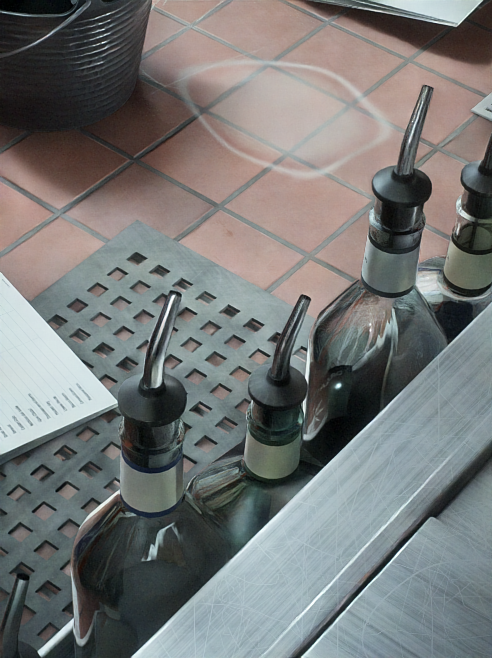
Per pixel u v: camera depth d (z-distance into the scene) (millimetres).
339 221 2099
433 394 834
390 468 796
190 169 2164
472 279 981
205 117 2249
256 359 1909
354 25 2432
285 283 2008
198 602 733
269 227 2084
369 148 2214
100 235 2058
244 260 2036
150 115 2247
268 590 739
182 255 2029
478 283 984
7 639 719
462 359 854
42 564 1671
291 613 731
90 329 1926
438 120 2268
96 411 1822
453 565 736
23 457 1782
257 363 1897
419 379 842
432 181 2168
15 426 1793
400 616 715
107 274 1999
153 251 2032
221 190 2134
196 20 2423
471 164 948
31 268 2007
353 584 724
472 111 2285
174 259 2023
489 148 927
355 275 2024
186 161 2176
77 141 2197
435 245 2073
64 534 1700
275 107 2273
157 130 2223
